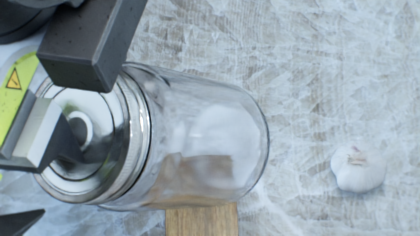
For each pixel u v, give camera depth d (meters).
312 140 0.819
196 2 0.884
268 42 0.865
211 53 0.859
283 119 0.829
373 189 0.799
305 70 0.851
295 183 0.801
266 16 0.878
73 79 0.383
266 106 0.834
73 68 0.374
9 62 0.441
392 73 0.850
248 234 0.780
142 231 0.781
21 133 0.452
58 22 0.381
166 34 0.868
